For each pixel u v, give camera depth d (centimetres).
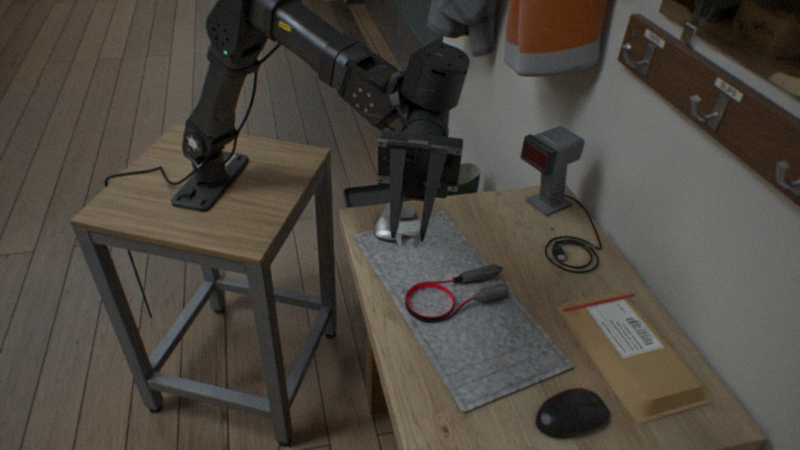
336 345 161.5
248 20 82.8
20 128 242.0
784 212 74.6
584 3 101.0
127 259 184.9
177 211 108.7
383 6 314.6
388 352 88.0
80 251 187.0
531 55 110.2
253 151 125.0
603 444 77.6
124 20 333.8
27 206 203.4
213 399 132.7
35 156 226.8
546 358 87.6
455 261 103.2
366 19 347.7
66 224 196.8
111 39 313.2
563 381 85.0
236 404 131.5
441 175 70.4
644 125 99.2
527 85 139.6
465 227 111.1
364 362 157.4
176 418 142.9
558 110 126.8
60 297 171.8
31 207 203.1
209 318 167.4
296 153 125.0
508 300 96.4
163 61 294.9
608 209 112.8
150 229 104.5
